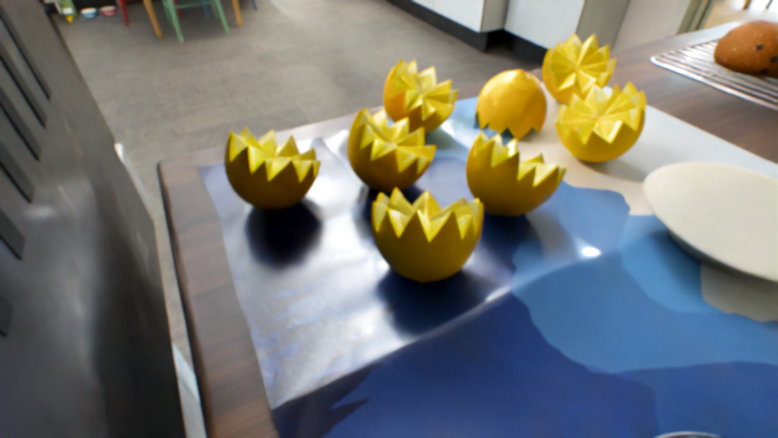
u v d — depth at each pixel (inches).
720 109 15.92
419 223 7.99
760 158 13.36
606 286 9.31
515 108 13.47
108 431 5.59
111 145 12.05
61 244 6.20
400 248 8.31
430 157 11.70
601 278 9.42
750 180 10.99
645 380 7.85
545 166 9.94
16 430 3.80
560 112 13.27
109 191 10.02
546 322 8.56
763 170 12.79
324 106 92.95
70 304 5.79
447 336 8.25
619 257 10.04
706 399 7.57
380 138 11.37
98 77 105.06
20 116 6.29
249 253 10.34
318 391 7.56
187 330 8.90
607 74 14.63
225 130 85.27
